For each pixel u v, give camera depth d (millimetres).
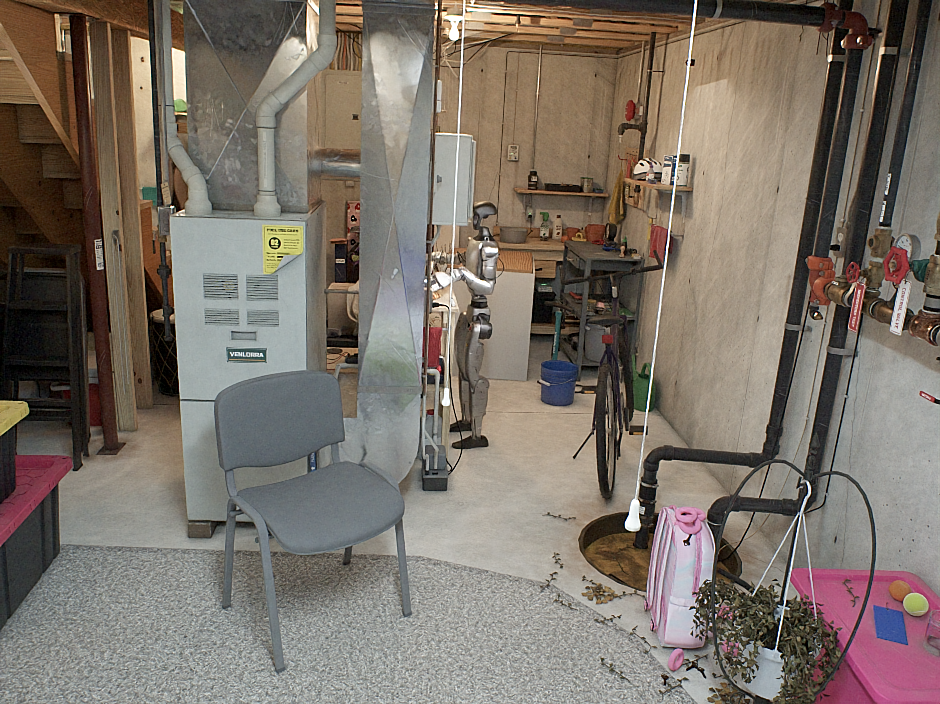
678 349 4585
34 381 4289
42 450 3893
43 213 4151
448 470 3928
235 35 2839
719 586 2204
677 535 2562
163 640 2544
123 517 3301
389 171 2873
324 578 2948
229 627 2631
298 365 2997
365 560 3085
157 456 3903
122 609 2689
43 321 3789
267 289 2903
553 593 2929
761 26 3578
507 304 5224
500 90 6081
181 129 6721
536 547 3247
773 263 3421
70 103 3494
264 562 2380
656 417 4809
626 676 2494
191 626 2624
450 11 4319
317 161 3297
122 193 4155
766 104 3517
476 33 5340
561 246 6027
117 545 3085
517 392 5132
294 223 2841
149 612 2683
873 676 1911
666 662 2570
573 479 3898
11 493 2712
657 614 2663
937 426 2326
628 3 2239
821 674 2034
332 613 2740
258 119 2805
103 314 3735
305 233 2866
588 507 3616
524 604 2852
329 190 6207
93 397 4179
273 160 2868
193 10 2806
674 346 4655
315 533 2397
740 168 3785
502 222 6383
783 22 2349
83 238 4694
